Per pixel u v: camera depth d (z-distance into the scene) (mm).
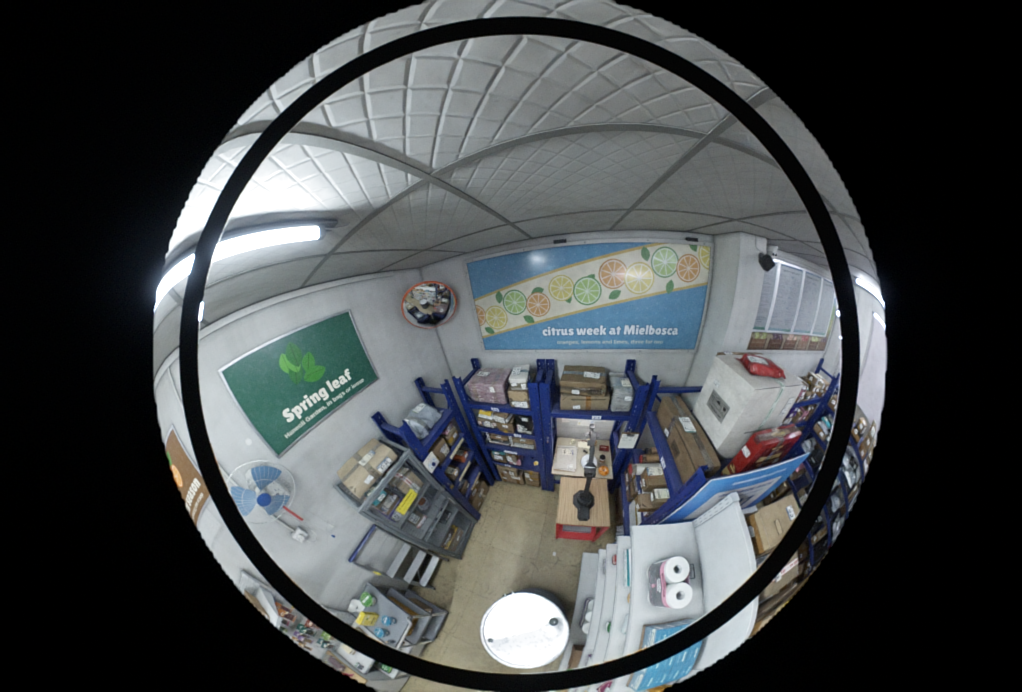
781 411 434
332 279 844
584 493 1259
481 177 345
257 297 385
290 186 107
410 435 1125
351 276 995
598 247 1175
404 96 76
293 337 657
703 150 148
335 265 629
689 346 1268
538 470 1973
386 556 939
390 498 939
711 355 1056
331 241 392
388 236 573
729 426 610
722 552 263
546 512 1913
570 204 602
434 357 1951
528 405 1515
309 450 686
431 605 805
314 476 669
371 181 226
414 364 1669
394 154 181
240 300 279
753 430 540
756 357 571
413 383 1650
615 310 1354
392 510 924
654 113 110
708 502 504
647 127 147
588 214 736
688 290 1086
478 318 1746
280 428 536
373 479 830
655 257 1073
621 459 1564
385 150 162
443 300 1492
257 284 300
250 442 341
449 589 1062
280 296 548
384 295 1309
